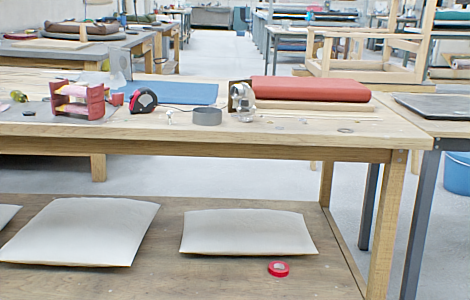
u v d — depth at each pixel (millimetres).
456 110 1583
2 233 1755
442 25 5480
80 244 1505
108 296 1411
